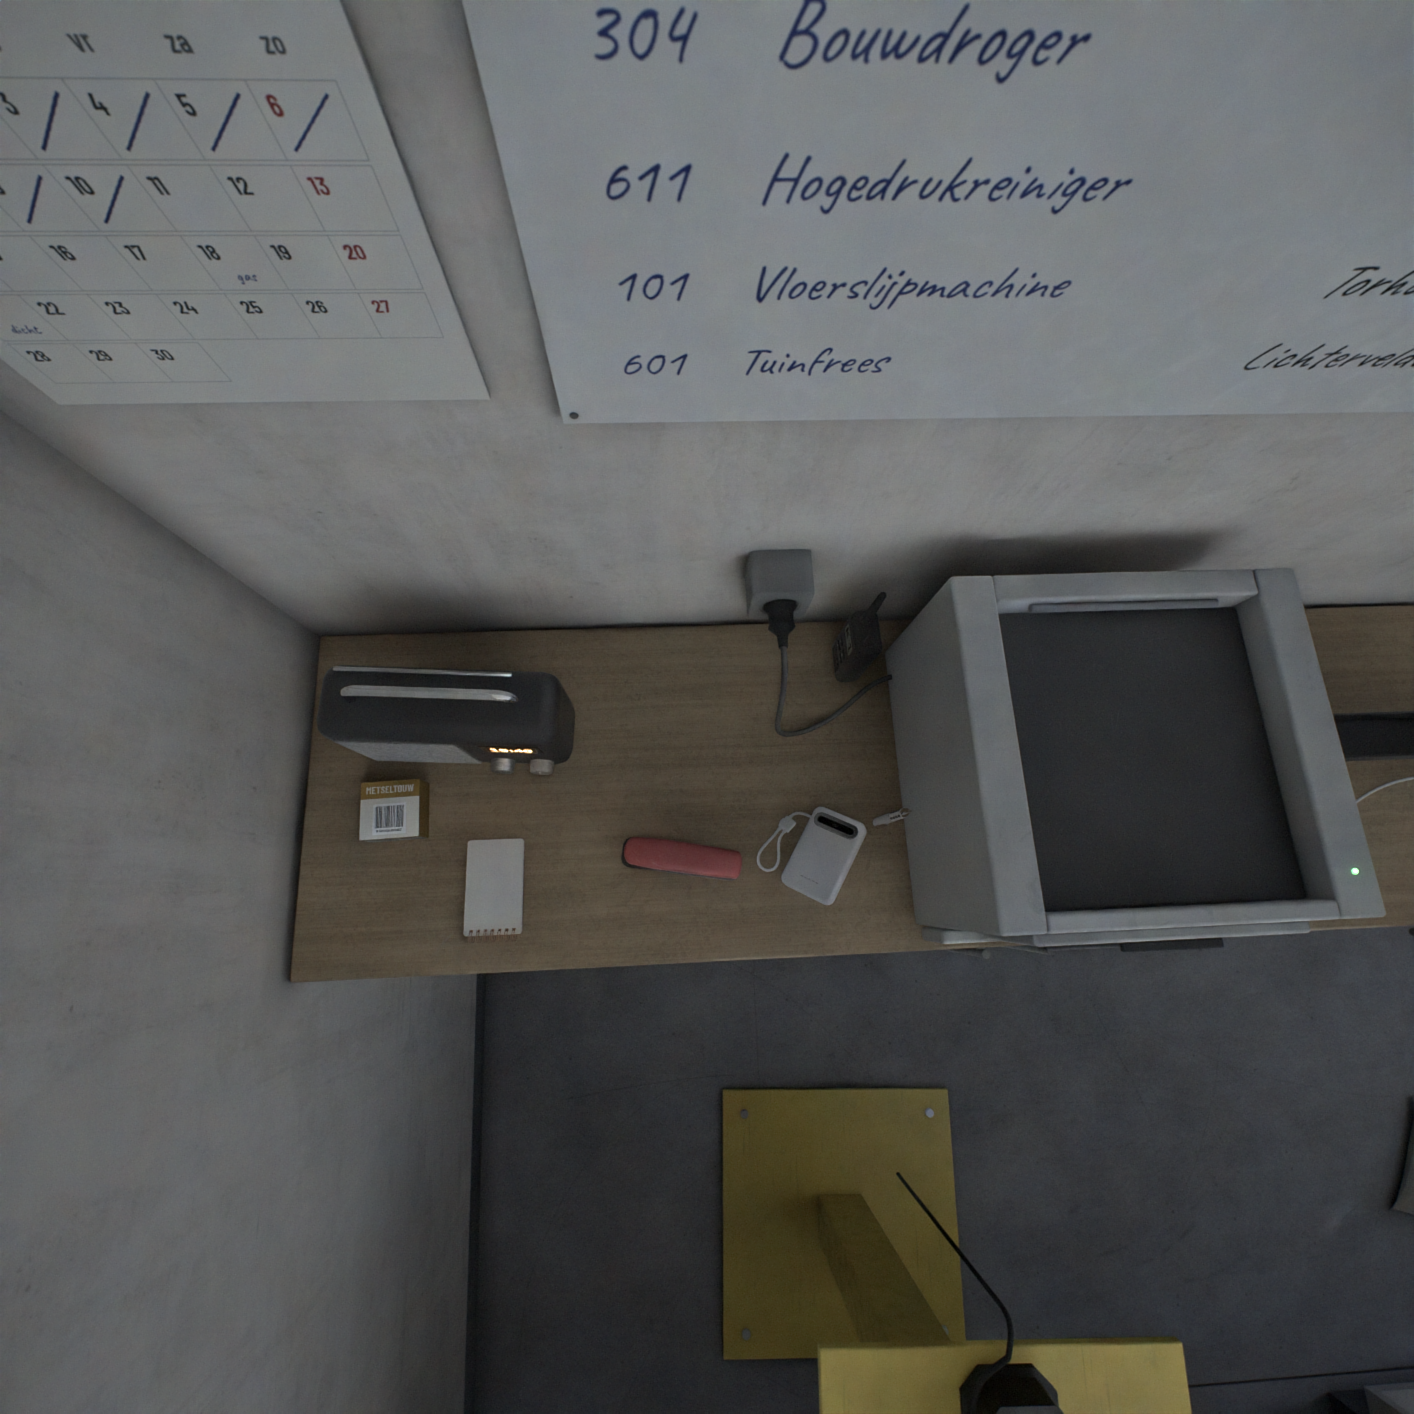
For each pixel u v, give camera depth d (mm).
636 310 412
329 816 845
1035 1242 1562
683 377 467
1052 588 695
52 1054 507
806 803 871
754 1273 1516
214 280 388
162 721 629
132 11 271
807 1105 1600
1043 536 737
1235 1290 1555
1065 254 388
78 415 494
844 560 770
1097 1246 1565
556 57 286
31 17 271
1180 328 445
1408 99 317
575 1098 1596
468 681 732
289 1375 790
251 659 767
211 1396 661
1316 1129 1641
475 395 486
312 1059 864
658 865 790
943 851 738
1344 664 945
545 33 278
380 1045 1060
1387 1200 1610
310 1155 851
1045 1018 1677
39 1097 496
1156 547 774
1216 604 707
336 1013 928
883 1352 780
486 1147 1565
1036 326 438
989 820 637
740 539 713
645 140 319
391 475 580
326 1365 871
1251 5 279
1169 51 294
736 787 873
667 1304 1507
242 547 684
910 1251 1537
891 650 886
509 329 437
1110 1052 1664
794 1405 1472
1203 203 362
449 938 817
